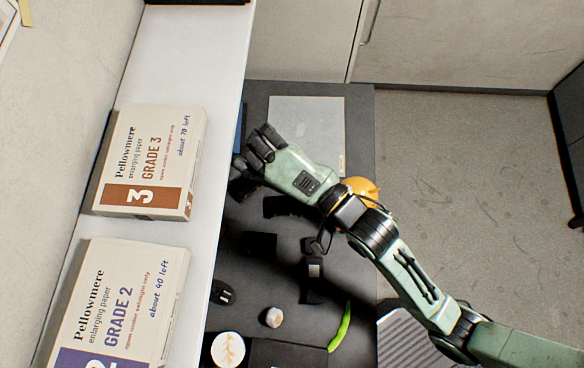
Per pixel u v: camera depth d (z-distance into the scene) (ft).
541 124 6.552
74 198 1.778
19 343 1.486
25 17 1.384
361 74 6.709
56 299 1.654
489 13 5.173
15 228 1.421
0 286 1.369
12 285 1.427
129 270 1.552
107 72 1.989
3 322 1.395
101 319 1.481
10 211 1.390
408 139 6.602
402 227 5.976
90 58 1.826
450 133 6.596
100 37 1.899
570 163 6.183
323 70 3.878
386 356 4.497
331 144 3.540
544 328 5.266
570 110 5.992
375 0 5.161
